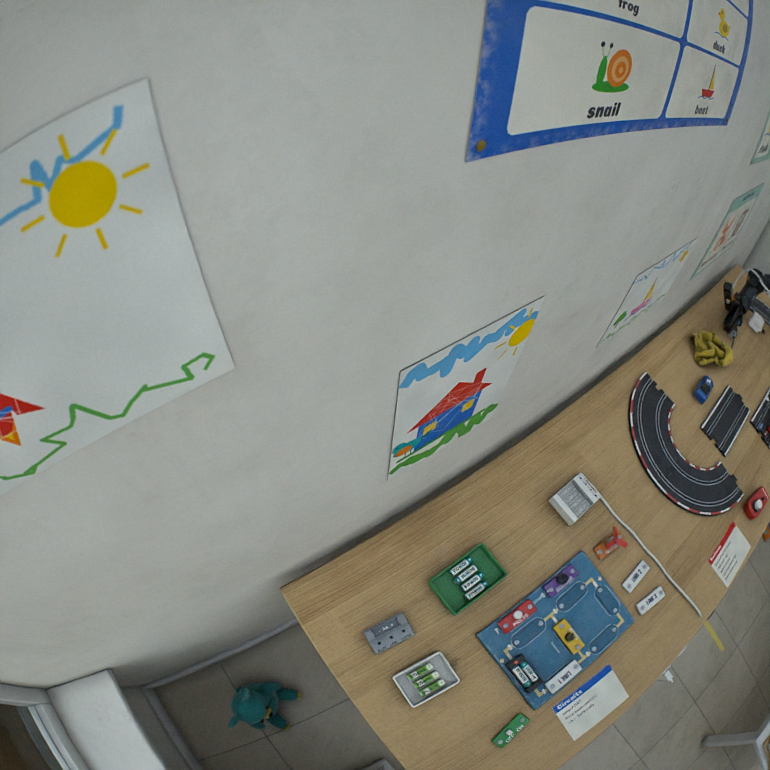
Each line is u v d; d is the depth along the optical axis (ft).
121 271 0.674
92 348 0.743
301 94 0.622
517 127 0.925
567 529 2.845
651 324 3.579
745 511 2.799
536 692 2.210
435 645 2.439
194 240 0.726
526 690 2.187
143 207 0.615
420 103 0.753
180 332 0.856
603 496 2.970
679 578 2.578
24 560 1.043
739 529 2.736
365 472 2.050
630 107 1.066
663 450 3.136
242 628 3.457
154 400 0.948
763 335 3.938
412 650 2.422
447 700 2.234
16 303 0.570
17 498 0.864
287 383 1.205
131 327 0.771
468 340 1.617
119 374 0.831
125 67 0.427
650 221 1.823
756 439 3.195
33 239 0.521
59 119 0.419
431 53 0.668
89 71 0.397
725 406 3.387
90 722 2.155
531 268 1.493
